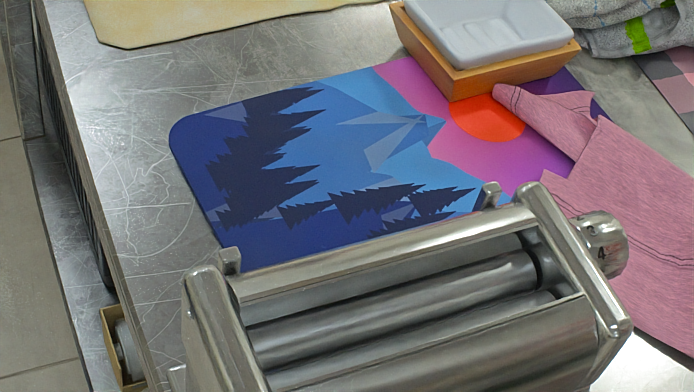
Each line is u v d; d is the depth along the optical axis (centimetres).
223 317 38.7
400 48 72.6
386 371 38.5
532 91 71.3
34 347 145.1
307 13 73.6
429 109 68.0
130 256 56.2
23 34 132.1
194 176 60.4
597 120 67.8
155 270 55.8
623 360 57.2
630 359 57.3
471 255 44.6
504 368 40.4
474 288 44.5
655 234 63.6
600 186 65.5
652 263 62.1
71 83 64.6
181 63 67.6
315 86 67.6
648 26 75.8
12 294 150.6
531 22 72.0
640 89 74.8
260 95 66.1
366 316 42.4
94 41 67.8
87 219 135.1
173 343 52.9
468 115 68.3
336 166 63.0
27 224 160.2
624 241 47.4
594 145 66.6
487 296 44.9
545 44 68.1
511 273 45.4
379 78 69.3
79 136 61.7
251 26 71.5
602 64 75.9
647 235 63.5
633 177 65.9
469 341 40.1
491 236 44.1
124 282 55.0
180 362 52.2
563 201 64.1
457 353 39.7
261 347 40.5
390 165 63.8
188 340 41.9
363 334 42.4
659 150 70.3
